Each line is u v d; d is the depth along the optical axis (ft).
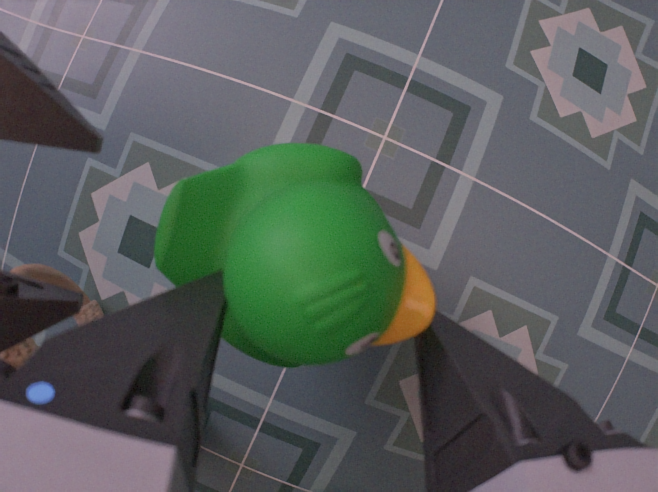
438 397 0.295
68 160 0.636
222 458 0.656
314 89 0.610
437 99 0.602
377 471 0.644
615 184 0.593
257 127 0.617
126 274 0.643
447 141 0.605
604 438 0.208
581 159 0.594
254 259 0.243
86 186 0.637
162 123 0.624
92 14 0.617
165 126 0.624
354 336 0.252
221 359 0.643
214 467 0.658
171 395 0.198
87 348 0.200
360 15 0.598
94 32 0.619
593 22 0.574
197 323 0.260
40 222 0.646
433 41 0.595
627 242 0.598
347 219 0.250
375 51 0.601
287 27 0.605
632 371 0.611
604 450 0.196
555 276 0.609
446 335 0.324
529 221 0.606
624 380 0.613
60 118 0.247
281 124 0.616
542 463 0.178
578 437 0.207
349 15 0.599
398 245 0.288
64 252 0.647
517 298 0.615
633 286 0.602
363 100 0.607
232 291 0.261
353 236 0.245
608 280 0.604
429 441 0.290
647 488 0.175
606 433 0.216
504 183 0.605
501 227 0.609
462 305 0.620
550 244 0.607
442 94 0.601
